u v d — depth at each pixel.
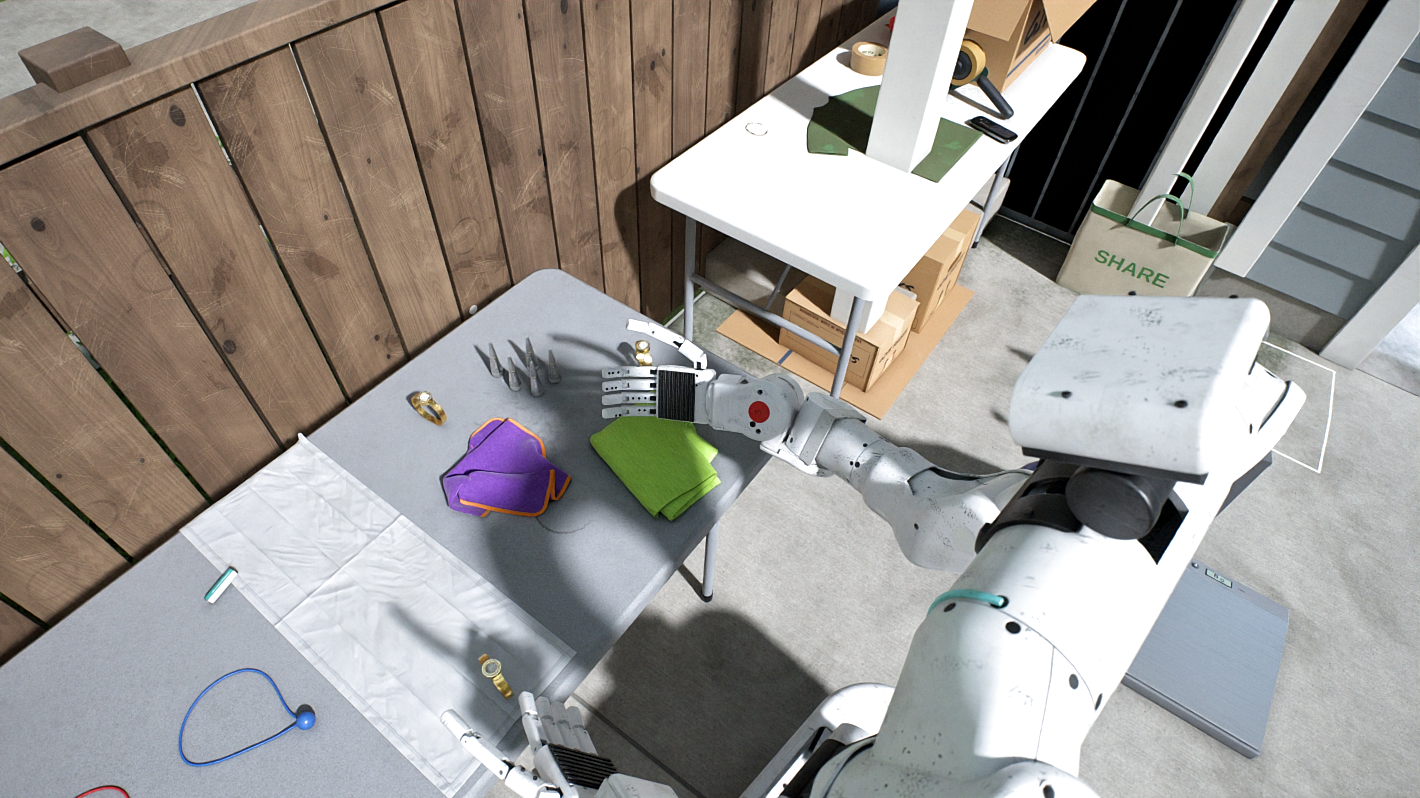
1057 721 0.364
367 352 1.436
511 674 0.961
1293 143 2.312
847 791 0.400
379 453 1.174
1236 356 0.353
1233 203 2.397
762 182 1.698
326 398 1.405
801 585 1.871
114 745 0.877
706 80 1.955
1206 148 2.347
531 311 1.394
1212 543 2.000
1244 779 1.608
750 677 1.716
